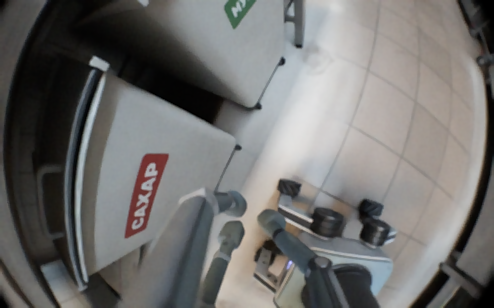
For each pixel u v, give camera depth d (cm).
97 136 14.2
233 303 75.6
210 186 61.8
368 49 61.2
